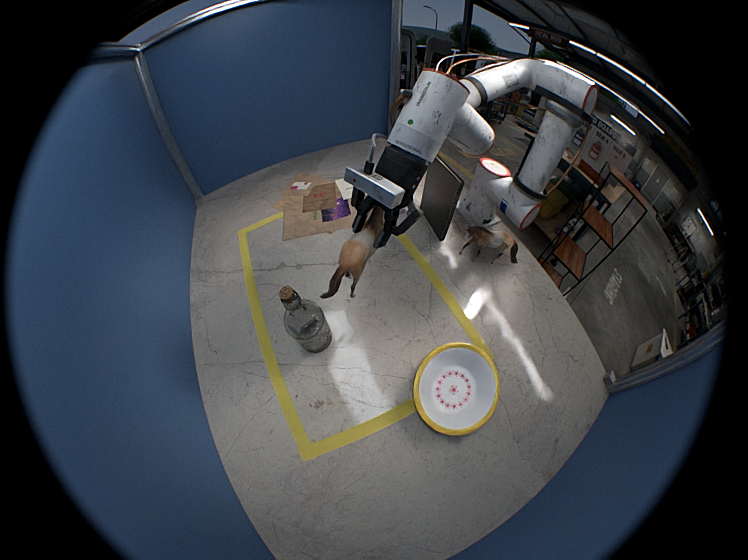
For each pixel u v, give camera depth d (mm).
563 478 270
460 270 650
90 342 159
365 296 610
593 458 237
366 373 508
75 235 145
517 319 564
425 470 384
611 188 940
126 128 267
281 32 431
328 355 530
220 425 424
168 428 273
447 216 615
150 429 223
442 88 202
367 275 643
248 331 559
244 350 532
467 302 596
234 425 429
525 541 159
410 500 345
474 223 739
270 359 522
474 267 656
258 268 663
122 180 298
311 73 670
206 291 624
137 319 319
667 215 2485
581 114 220
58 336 85
